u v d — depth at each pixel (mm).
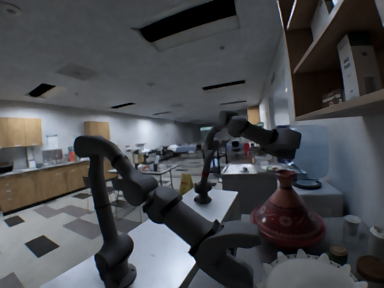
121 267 395
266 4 1260
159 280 409
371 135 517
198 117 10012
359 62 313
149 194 334
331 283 281
